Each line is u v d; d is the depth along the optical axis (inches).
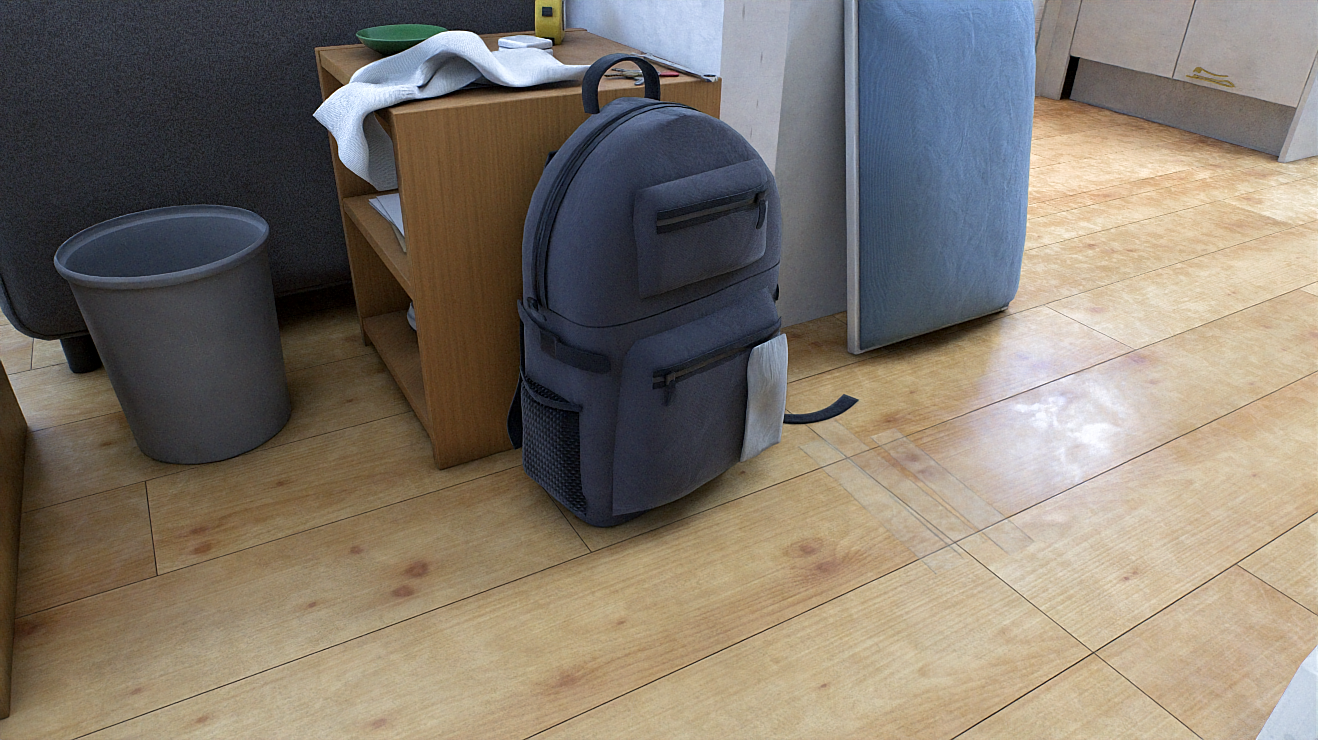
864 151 49.84
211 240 45.75
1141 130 105.23
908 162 49.05
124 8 42.16
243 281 40.67
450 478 42.97
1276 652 34.44
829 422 48.12
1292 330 59.44
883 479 43.79
